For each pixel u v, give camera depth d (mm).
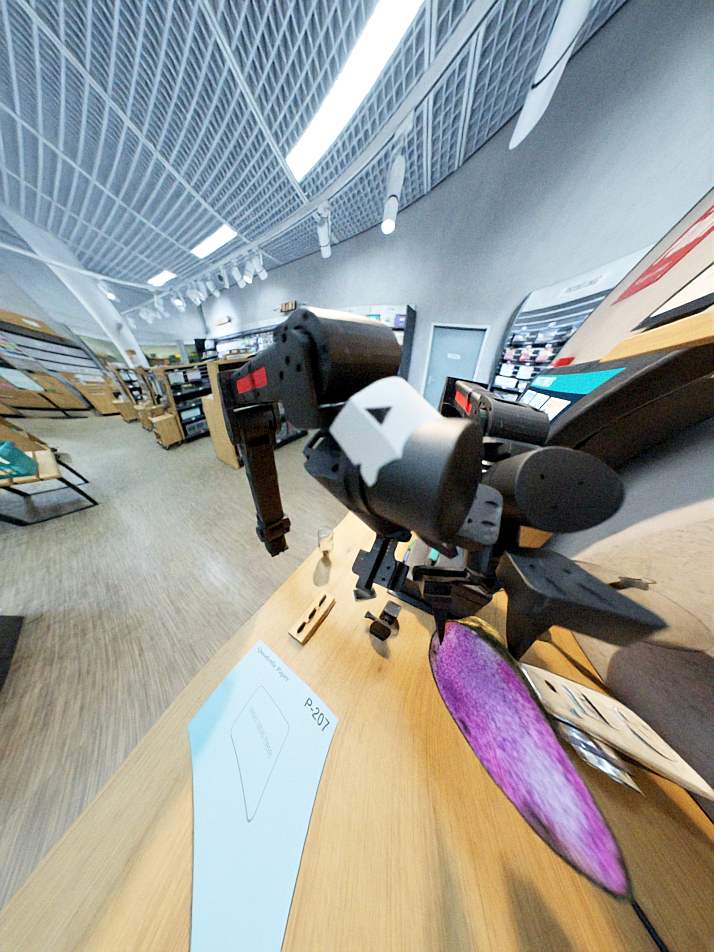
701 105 1862
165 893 212
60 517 1731
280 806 223
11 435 2530
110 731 772
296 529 1778
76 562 1342
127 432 3959
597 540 395
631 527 361
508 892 216
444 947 203
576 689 261
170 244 3574
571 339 855
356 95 1910
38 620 1078
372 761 241
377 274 3051
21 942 216
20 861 674
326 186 2343
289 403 122
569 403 400
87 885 221
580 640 353
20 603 1157
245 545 1602
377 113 1949
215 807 226
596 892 226
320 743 247
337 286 3511
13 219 4126
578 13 1053
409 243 2654
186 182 2569
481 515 129
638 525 356
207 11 1769
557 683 262
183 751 249
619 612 90
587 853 126
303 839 215
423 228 2530
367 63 1815
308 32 1739
